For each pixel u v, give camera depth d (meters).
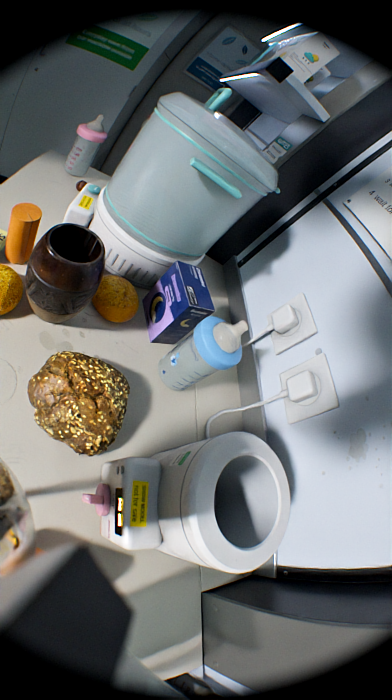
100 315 0.334
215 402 0.399
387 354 0.258
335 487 0.259
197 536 0.150
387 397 0.244
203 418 0.369
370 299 0.295
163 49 0.676
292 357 0.386
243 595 0.217
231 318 0.532
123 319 0.337
